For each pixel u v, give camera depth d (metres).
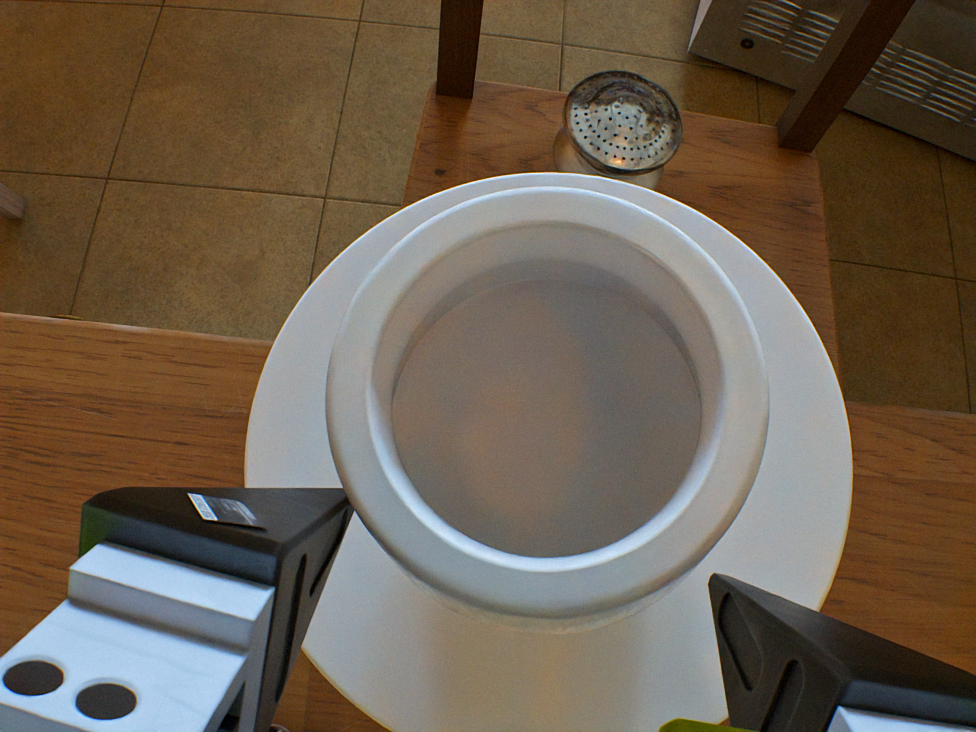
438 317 0.169
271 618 0.094
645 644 0.182
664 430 0.177
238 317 1.072
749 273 0.204
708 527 0.123
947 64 1.087
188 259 1.091
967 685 0.096
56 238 1.083
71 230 1.089
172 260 1.089
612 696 0.179
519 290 0.178
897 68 1.131
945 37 1.039
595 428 0.192
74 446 0.283
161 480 0.282
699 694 0.177
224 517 0.099
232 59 1.198
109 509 0.092
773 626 0.118
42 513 0.274
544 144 0.668
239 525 0.098
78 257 1.077
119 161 1.128
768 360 0.198
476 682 0.182
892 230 1.212
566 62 1.249
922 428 0.315
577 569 0.123
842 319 1.155
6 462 0.278
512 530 0.181
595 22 1.280
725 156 0.681
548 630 0.146
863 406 0.316
